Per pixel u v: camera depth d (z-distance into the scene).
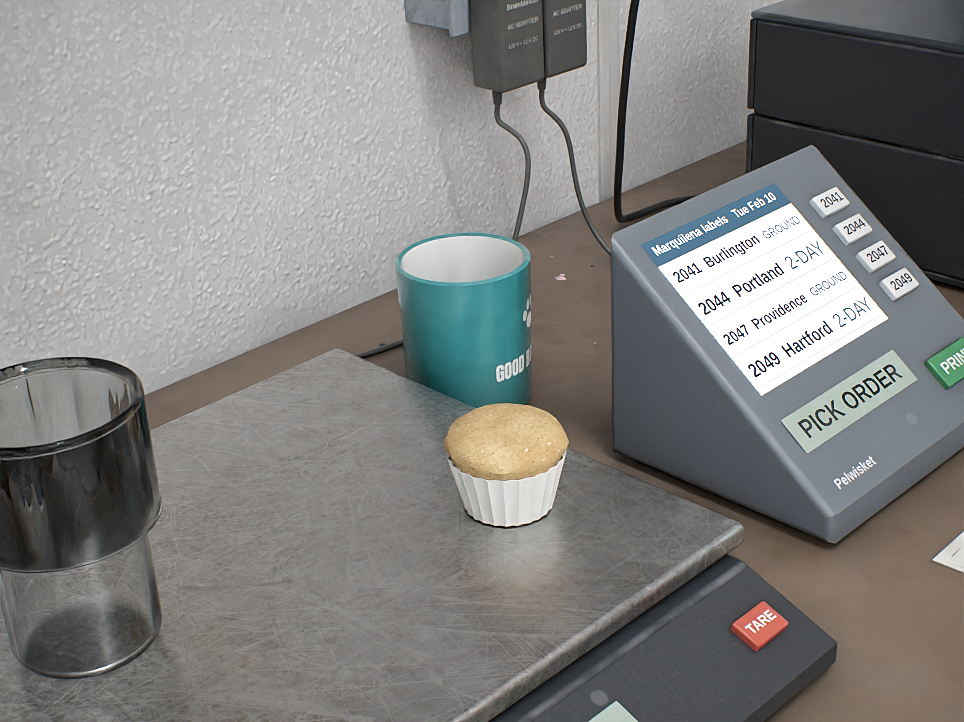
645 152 1.311
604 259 1.137
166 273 0.982
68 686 0.620
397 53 1.071
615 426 0.855
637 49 1.262
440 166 1.135
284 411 0.829
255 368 0.997
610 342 1.008
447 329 0.879
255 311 1.046
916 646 0.701
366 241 1.102
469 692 0.605
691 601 0.678
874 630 0.713
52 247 0.916
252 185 1.012
